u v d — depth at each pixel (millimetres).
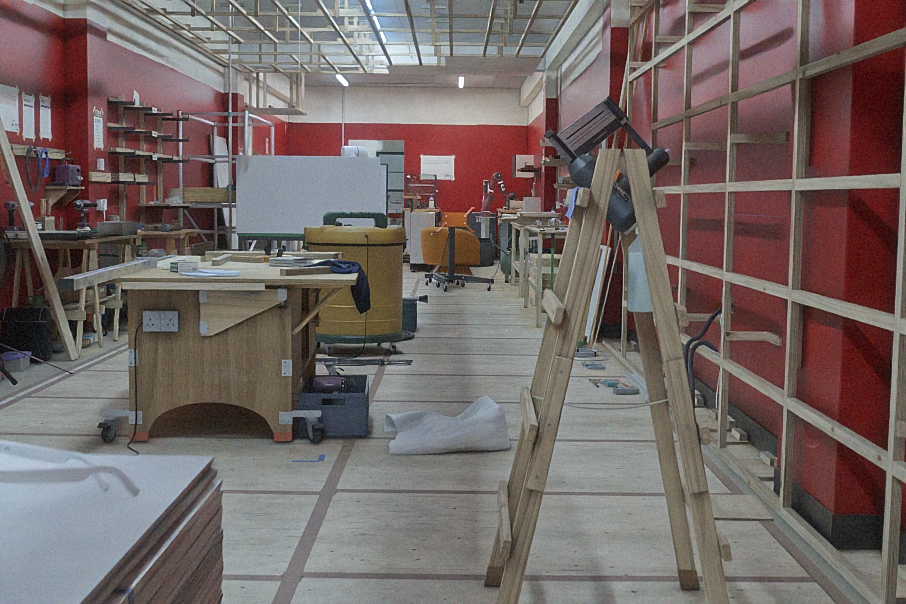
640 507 3893
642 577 3162
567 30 11803
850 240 3347
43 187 8156
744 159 5122
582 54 11716
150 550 1007
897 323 2810
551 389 2539
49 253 8300
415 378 6646
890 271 3355
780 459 3991
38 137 8040
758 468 4416
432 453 4681
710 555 2553
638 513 3817
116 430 5057
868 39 3293
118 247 8646
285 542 3448
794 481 3823
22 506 1053
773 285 3917
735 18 4525
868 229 3344
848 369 3382
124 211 10049
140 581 931
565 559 3318
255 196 10218
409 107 20190
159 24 11040
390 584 3084
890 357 3376
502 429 4752
